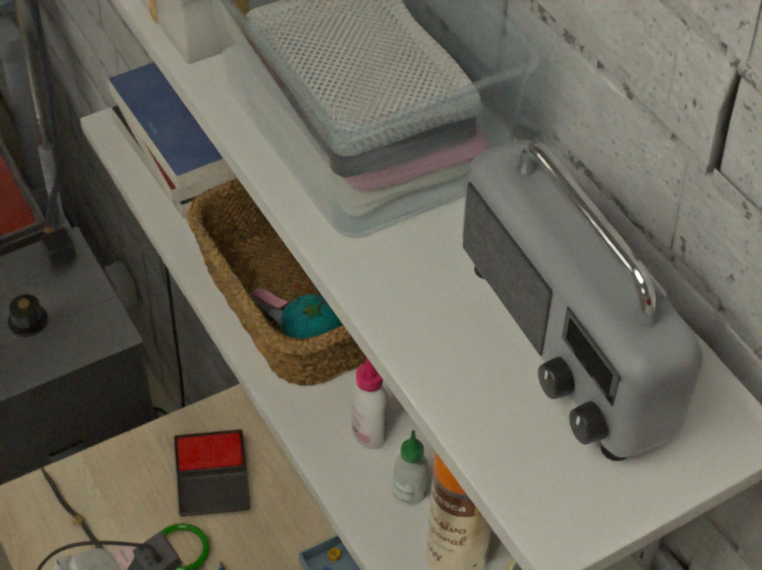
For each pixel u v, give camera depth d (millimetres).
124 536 2047
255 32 1143
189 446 2145
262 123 1197
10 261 2387
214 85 1230
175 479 2119
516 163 999
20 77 2647
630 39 1008
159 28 1287
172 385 3025
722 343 1046
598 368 909
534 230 958
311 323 1408
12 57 2602
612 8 1013
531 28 1131
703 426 986
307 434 1370
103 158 1641
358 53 1152
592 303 913
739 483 956
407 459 1267
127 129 1637
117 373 2295
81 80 2750
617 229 1128
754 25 875
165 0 1240
